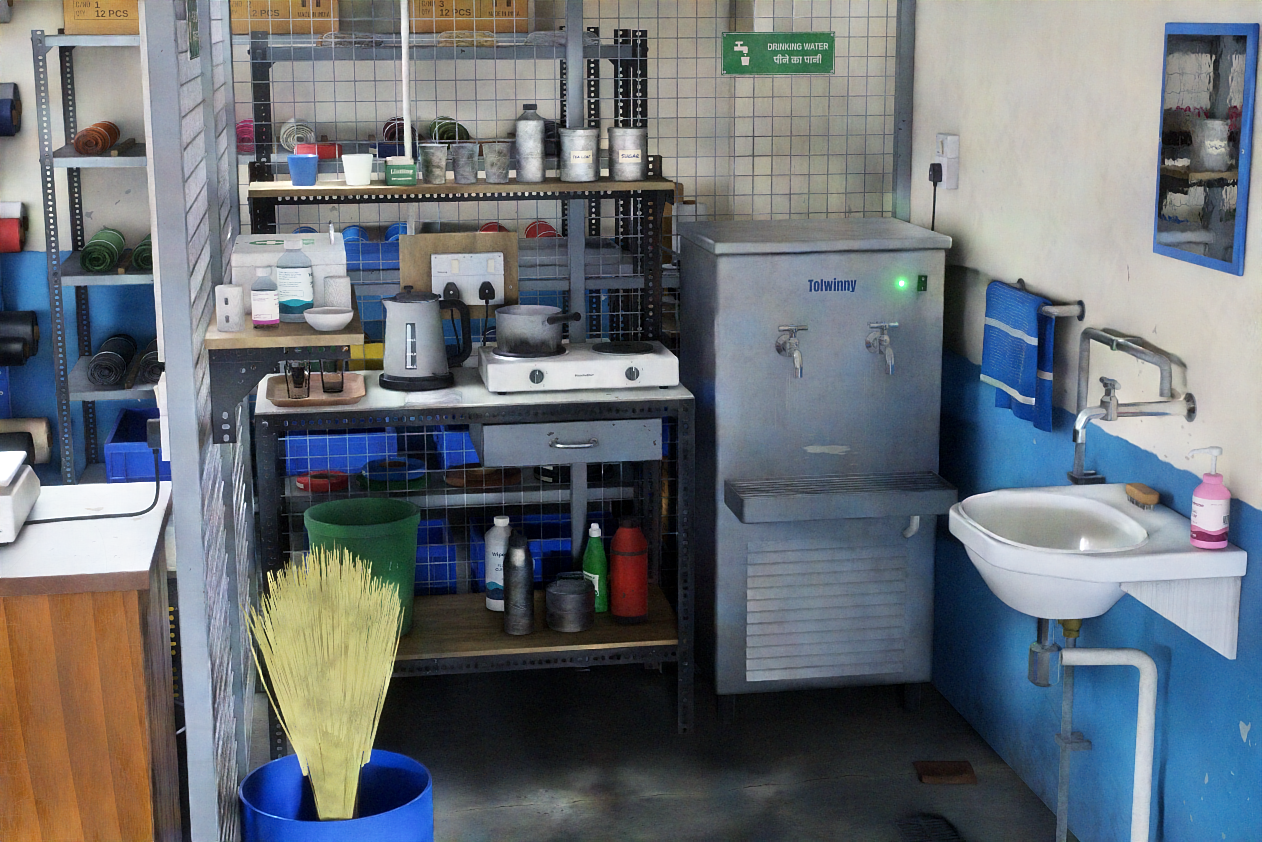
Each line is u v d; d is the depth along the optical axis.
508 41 6.211
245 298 3.366
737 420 4.531
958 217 4.632
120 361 6.380
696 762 4.468
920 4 4.855
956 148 4.604
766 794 4.283
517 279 4.859
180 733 3.687
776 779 4.367
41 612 2.819
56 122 6.717
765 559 4.610
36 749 2.861
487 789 4.317
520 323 4.528
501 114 6.968
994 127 4.365
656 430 4.478
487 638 4.614
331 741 2.899
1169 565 3.219
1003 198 4.326
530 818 4.160
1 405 6.839
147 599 2.976
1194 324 3.409
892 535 4.657
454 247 4.815
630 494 5.107
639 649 4.586
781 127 6.334
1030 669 3.488
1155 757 3.641
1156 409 3.412
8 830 2.880
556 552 5.130
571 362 4.512
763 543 4.605
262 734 4.653
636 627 4.693
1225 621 3.280
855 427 4.583
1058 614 3.323
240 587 4.429
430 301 4.549
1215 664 3.379
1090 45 3.813
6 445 6.512
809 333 4.515
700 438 4.712
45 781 2.874
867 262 4.502
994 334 4.162
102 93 6.723
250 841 3.009
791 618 4.653
